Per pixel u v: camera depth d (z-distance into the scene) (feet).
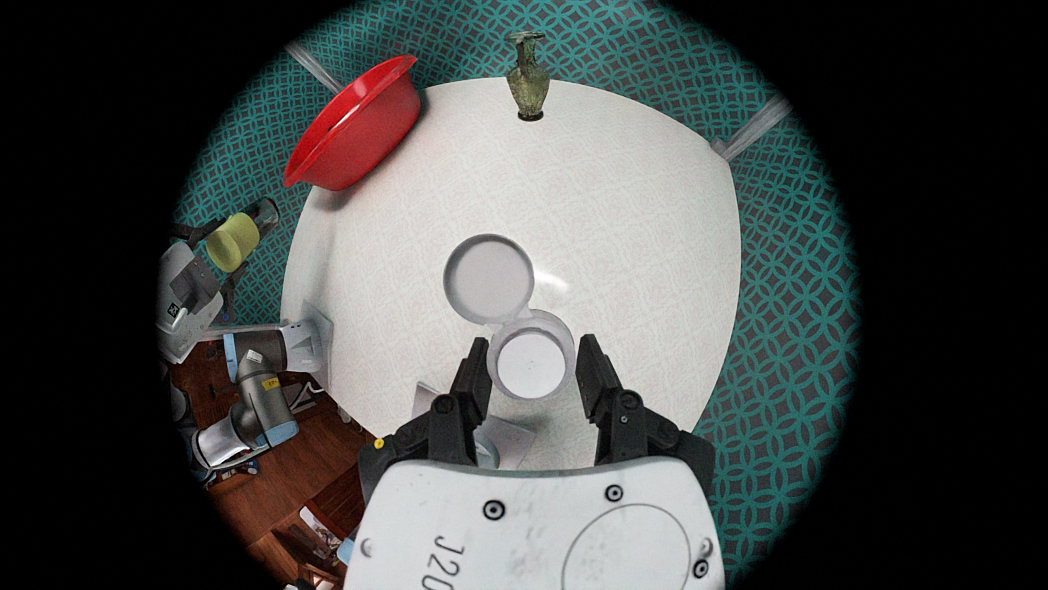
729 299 0.534
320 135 0.555
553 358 0.263
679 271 0.587
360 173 0.718
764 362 0.298
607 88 0.524
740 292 0.504
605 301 0.645
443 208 0.722
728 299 0.535
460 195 0.709
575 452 0.678
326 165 0.494
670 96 0.341
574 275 0.658
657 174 0.568
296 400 0.717
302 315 0.901
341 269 0.832
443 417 0.195
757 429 0.223
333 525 1.126
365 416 0.848
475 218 0.703
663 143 0.536
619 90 0.499
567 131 0.622
